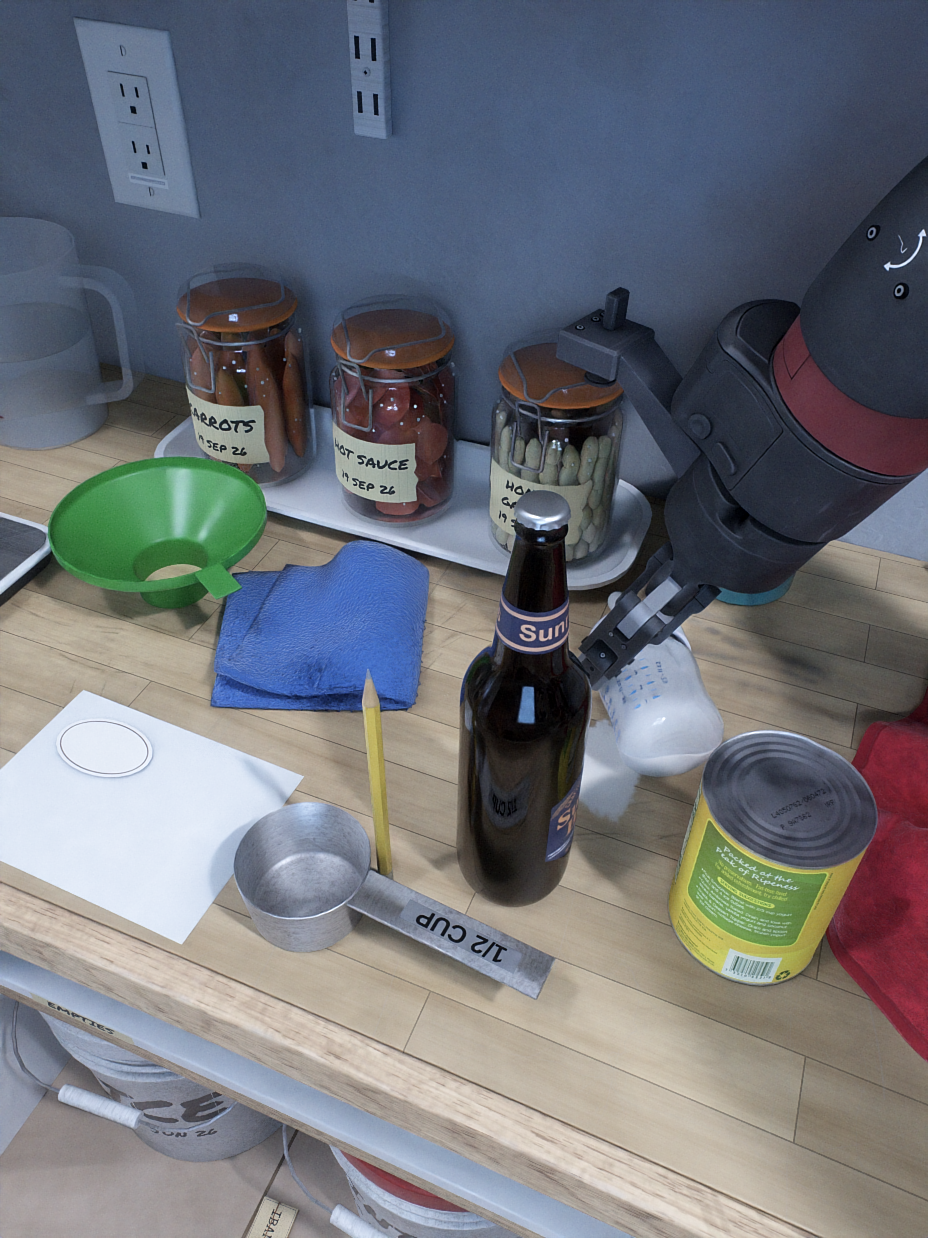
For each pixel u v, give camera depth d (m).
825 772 0.453
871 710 0.621
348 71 0.672
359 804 0.560
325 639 0.629
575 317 0.719
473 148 0.672
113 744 0.586
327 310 0.799
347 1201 1.204
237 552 0.628
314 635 0.637
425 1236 0.990
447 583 0.704
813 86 0.575
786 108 0.587
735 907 0.449
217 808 0.555
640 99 0.613
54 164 0.814
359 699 0.613
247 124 0.725
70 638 0.656
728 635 0.669
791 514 0.434
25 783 0.565
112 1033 0.887
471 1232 0.966
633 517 0.744
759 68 0.579
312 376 0.847
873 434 0.388
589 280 0.698
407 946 0.496
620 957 0.494
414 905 0.470
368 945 0.496
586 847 0.541
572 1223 0.773
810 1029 0.469
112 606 0.680
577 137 0.641
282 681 0.604
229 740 0.593
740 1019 0.472
